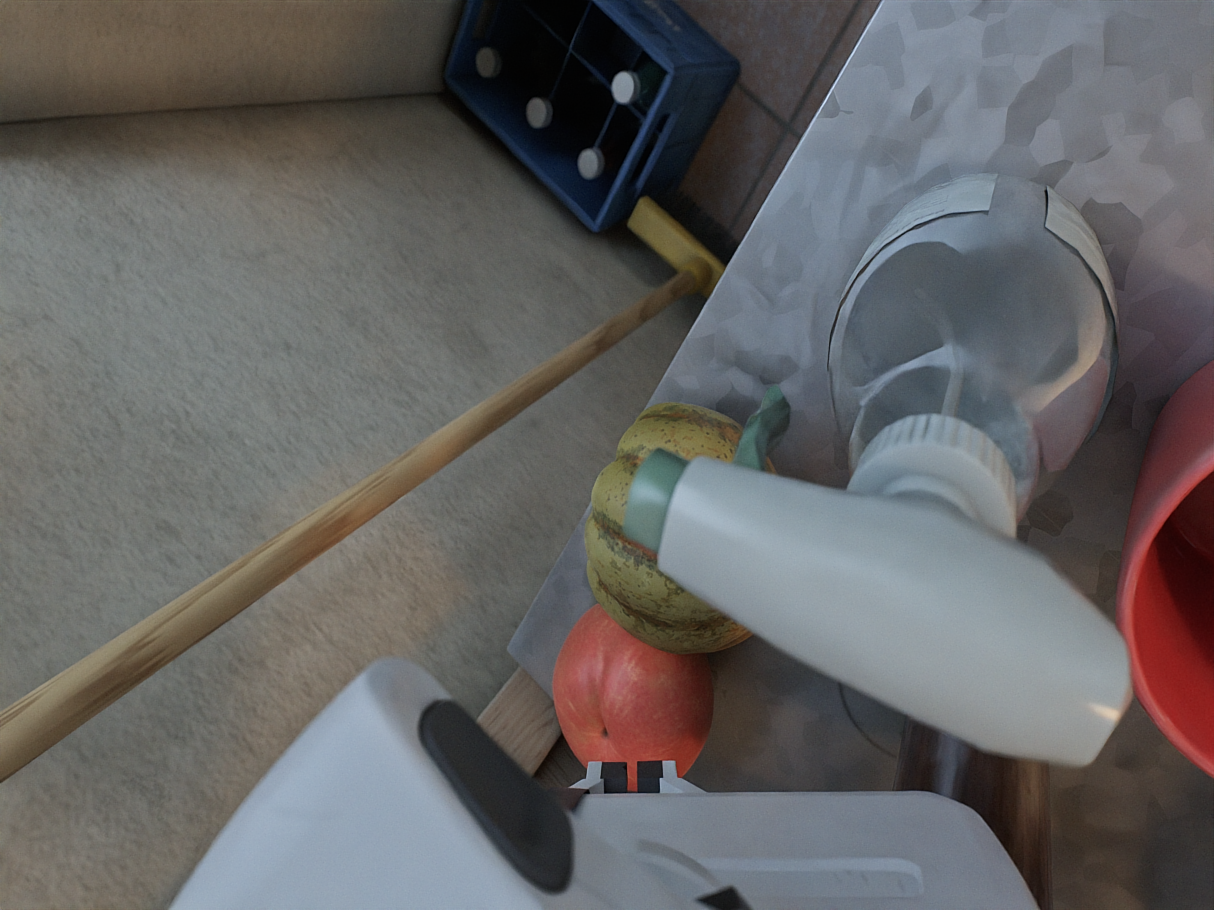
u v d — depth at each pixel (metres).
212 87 0.788
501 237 0.934
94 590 0.443
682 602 0.299
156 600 0.456
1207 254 0.255
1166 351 0.268
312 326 0.670
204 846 0.390
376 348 0.692
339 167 0.854
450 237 0.876
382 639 0.510
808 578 0.126
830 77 1.062
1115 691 0.116
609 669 0.359
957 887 0.178
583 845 0.126
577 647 0.374
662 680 0.353
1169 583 0.256
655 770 0.270
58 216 0.609
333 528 0.466
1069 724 0.117
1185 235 0.256
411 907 0.107
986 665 0.117
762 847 0.199
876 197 0.298
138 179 0.681
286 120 0.862
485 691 0.523
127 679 0.362
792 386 0.339
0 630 0.407
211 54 0.765
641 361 0.910
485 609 0.567
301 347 0.647
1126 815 0.327
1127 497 0.289
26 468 0.469
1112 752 0.321
